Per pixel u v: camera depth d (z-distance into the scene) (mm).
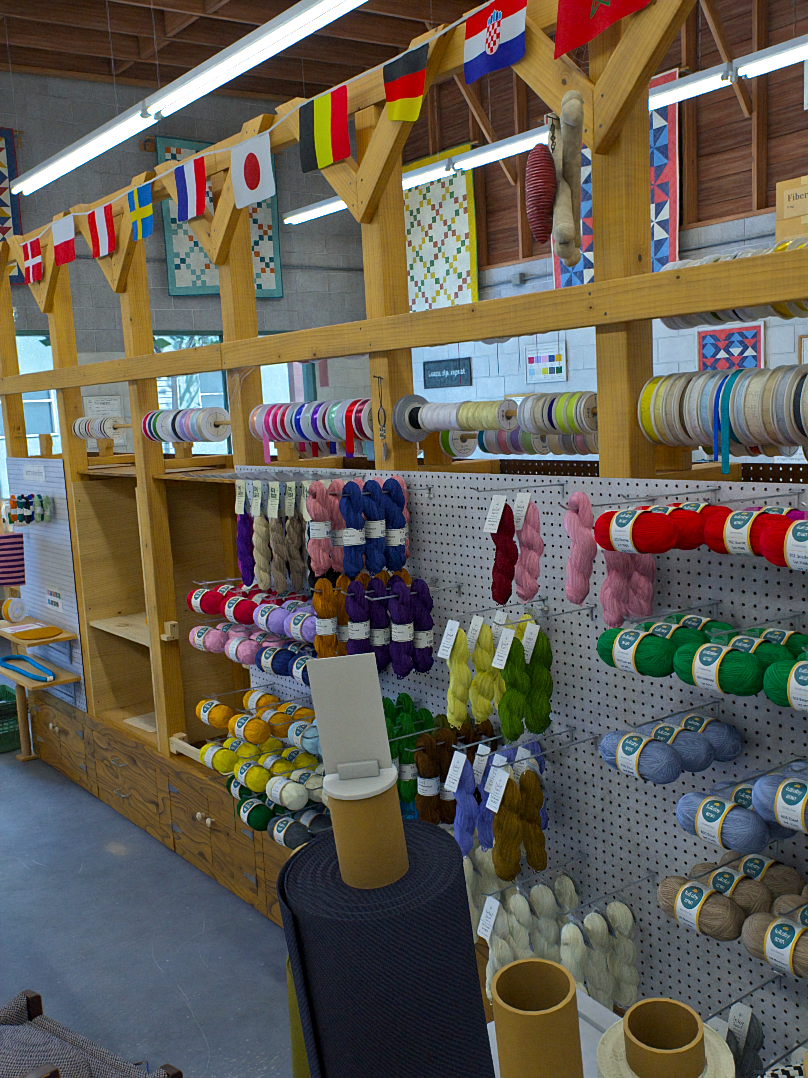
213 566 4497
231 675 4590
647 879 2302
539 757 2441
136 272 4099
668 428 2090
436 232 10231
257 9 8341
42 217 9194
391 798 744
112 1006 3267
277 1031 3085
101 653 4969
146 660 5115
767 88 7572
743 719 2050
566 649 2410
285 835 3065
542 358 9439
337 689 738
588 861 2440
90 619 4923
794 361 7502
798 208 6990
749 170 7764
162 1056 3002
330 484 2673
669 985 2291
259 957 3498
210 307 10259
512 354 9753
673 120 7915
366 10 8287
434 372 10666
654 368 8481
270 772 3268
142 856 4342
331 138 2800
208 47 9407
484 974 2786
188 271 9958
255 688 3645
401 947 714
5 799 5090
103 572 4947
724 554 2036
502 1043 630
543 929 2346
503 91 9637
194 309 10154
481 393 10158
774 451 2118
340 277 11189
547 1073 619
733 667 1723
